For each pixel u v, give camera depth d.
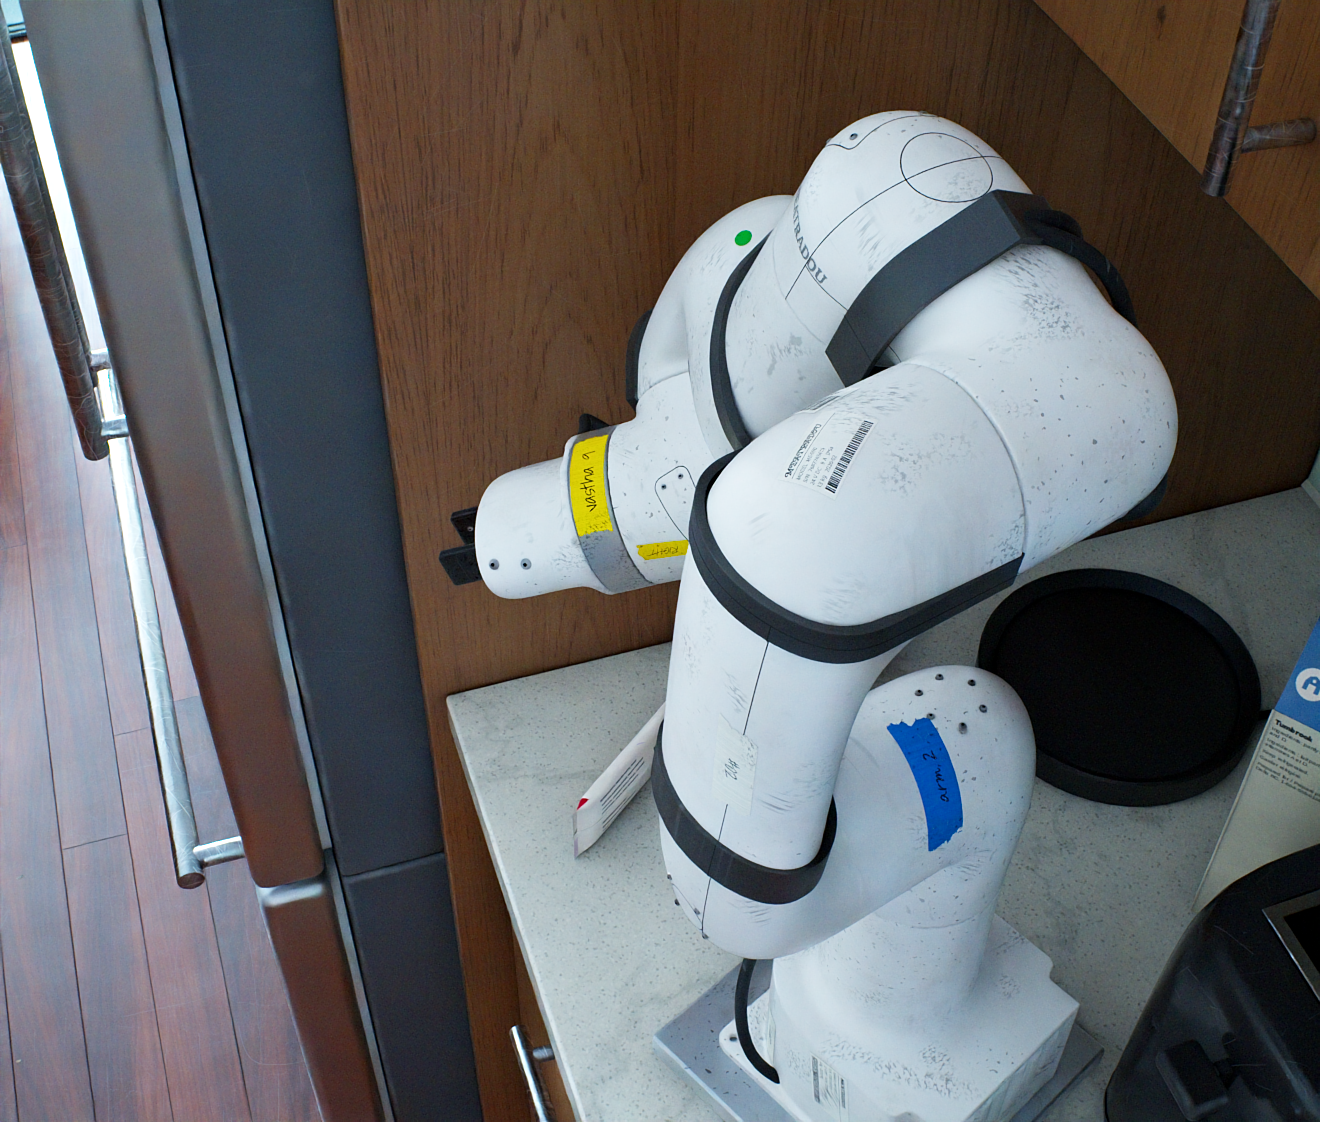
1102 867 1.026
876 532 0.522
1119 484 0.569
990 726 0.718
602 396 0.979
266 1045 1.939
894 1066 0.834
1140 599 1.154
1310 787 0.890
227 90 0.809
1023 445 0.544
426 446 0.961
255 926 2.046
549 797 1.054
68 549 2.466
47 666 2.315
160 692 1.464
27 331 2.805
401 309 0.892
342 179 0.863
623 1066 0.932
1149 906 1.007
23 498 2.536
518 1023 1.422
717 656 0.564
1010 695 0.734
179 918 2.050
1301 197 0.670
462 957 1.328
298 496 0.998
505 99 0.826
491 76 0.815
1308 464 1.245
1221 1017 0.764
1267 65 0.671
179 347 0.900
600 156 0.867
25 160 1.185
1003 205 0.564
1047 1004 0.858
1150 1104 0.839
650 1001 0.960
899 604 0.533
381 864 1.265
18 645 2.340
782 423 0.552
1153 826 1.047
